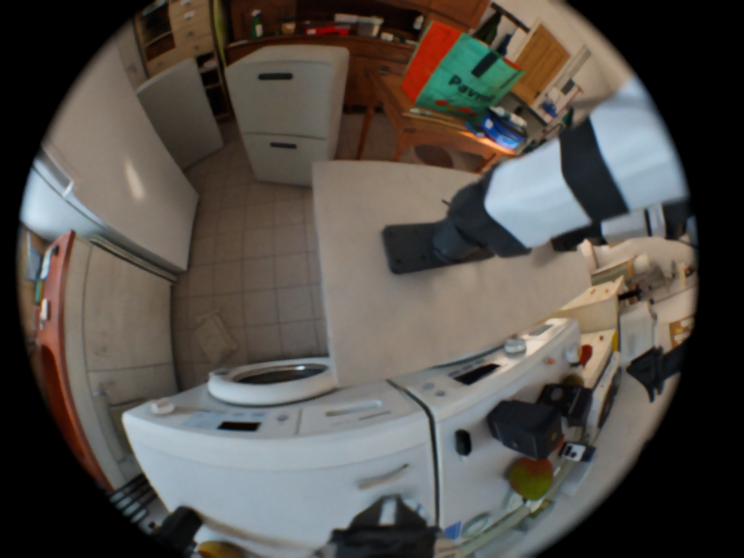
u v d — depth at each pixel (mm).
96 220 297
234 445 185
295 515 148
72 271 200
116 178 353
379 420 254
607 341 420
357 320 236
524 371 291
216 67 835
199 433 184
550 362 291
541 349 318
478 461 220
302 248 1178
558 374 301
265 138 898
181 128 879
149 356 588
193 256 1037
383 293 252
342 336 228
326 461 201
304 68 524
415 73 585
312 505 164
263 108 708
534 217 105
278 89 615
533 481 126
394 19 842
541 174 85
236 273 1064
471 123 664
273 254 1137
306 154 1016
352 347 226
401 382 421
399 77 782
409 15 780
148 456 114
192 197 1021
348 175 300
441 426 240
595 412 229
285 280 1105
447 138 653
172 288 950
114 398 268
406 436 230
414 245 269
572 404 179
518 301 288
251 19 532
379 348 230
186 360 847
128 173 419
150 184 590
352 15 763
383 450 218
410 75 615
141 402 388
